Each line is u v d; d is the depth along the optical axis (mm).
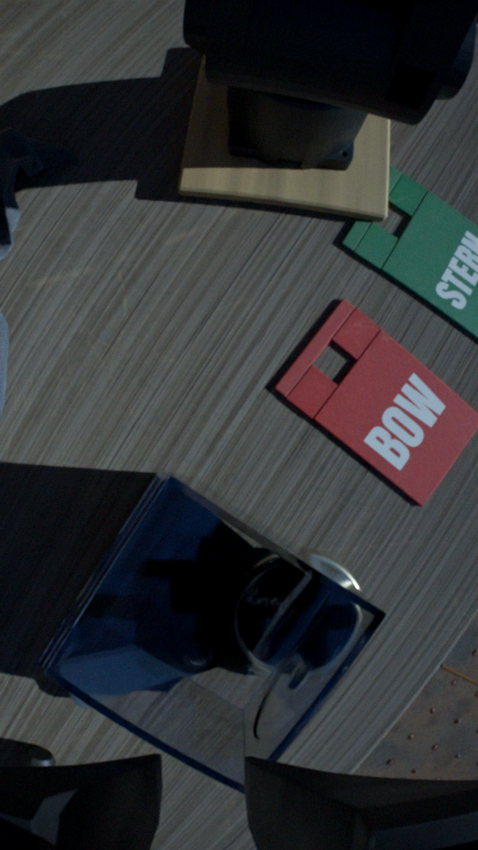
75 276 243
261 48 121
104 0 238
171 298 246
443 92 138
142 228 244
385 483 254
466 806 52
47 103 239
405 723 1098
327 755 256
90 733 249
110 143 242
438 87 122
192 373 247
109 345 245
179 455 248
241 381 249
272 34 116
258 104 187
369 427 250
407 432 251
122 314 245
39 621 246
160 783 114
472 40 119
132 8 239
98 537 247
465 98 251
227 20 112
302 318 249
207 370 248
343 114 185
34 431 244
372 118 237
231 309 248
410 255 249
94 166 242
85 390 245
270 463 250
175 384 247
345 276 250
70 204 242
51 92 239
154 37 241
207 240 246
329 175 237
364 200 238
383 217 240
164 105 243
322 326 248
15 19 235
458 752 1110
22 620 246
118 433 246
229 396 249
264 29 115
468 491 256
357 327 248
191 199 245
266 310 249
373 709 257
